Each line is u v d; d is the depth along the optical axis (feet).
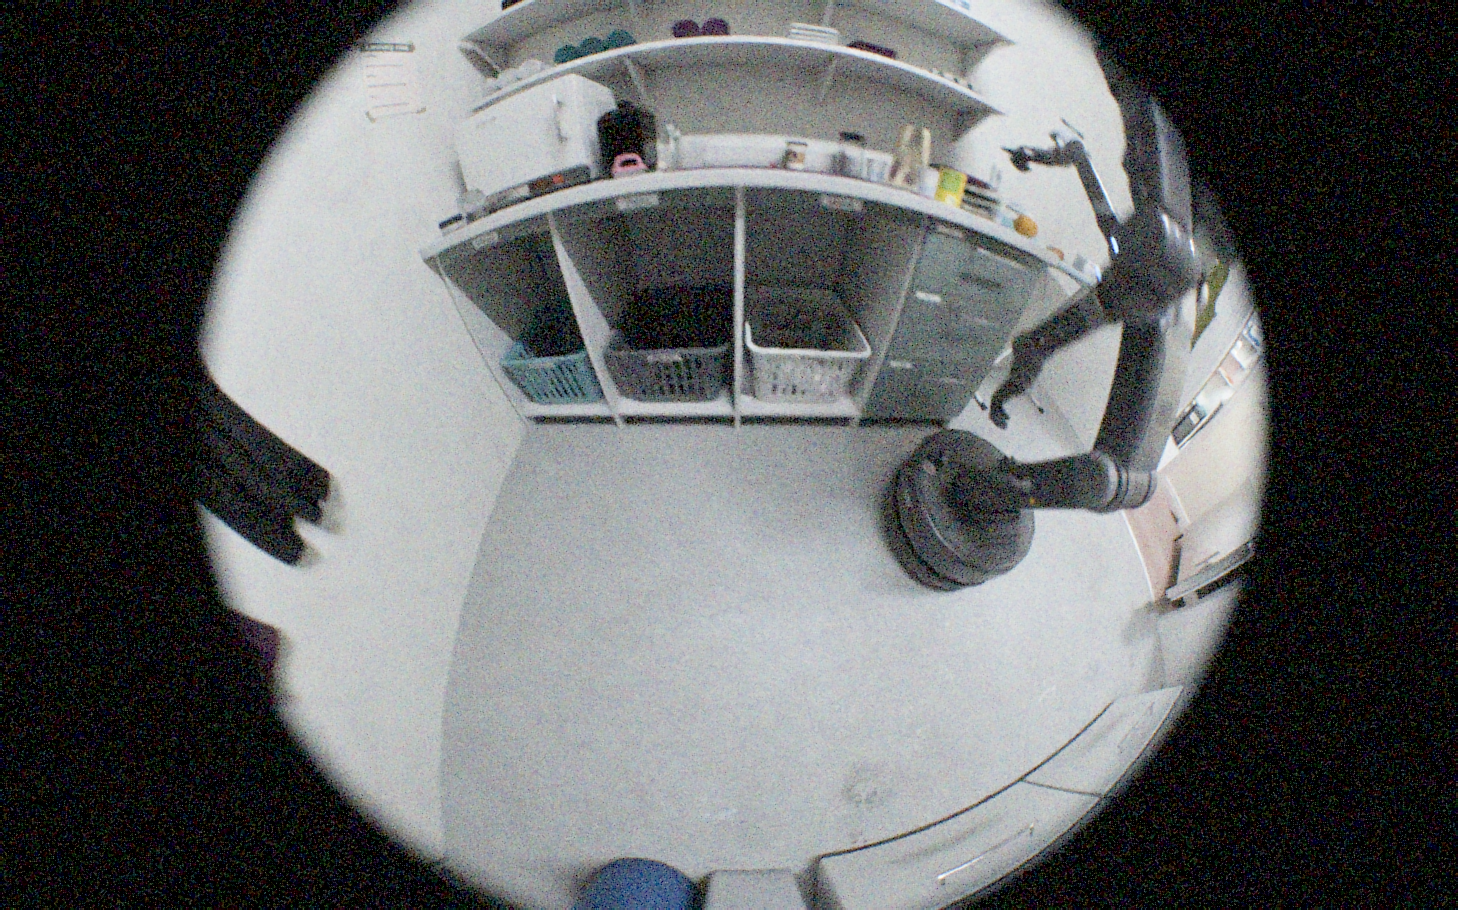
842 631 2.270
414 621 1.470
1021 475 1.406
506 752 1.223
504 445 3.381
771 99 2.158
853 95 1.978
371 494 1.342
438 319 2.083
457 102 1.117
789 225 3.451
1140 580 1.499
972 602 2.238
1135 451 0.611
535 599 2.392
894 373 2.978
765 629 2.336
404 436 1.770
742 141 2.623
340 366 1.030
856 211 1.802
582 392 3.865
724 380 3.978
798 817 1.050
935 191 1.723
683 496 3.272
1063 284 3.210
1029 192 2.252
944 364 2.821
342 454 1.077
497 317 2.944
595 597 2.488
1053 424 3.899
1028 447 3.563
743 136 2.569
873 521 3.009
